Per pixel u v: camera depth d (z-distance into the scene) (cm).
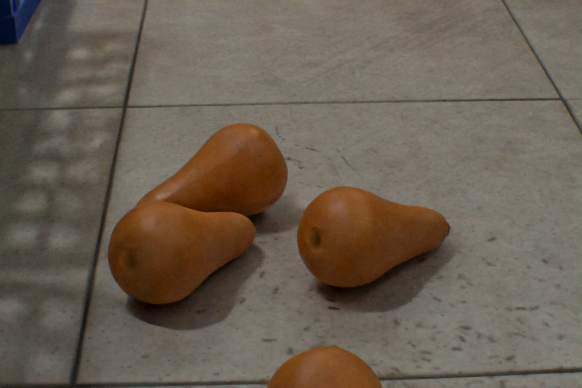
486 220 87.5
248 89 108.5
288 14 126.2
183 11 127.2
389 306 77.6
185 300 78.2
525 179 93.2
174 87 109.0
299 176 93.6
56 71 112.5
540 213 88.4
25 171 94.3
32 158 96.3
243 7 128.2
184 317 76.4
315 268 77.0
